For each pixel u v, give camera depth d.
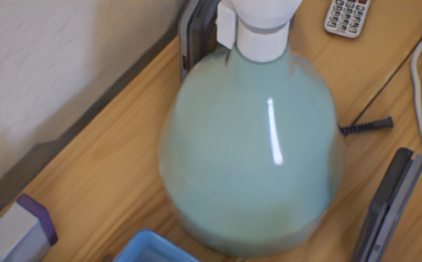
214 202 0.548
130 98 0.680
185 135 0.536
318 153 0.533
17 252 0.564
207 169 0.532
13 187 0.681
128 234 0.619
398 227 0.623
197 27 0.584
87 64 0.671
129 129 0.665
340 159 0.571
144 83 0.688
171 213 0.628
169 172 0.570
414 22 0.722
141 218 0.626
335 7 0.721
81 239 0.617
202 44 0.598
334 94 0.683
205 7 0.589
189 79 0.548
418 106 0.672
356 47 0.708
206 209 0.557
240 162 0.520
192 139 0.531
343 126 0.668
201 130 0.525
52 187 0.639
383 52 0.705
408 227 0.623
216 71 0.520
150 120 0.670
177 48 0.706
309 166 0.533
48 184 0.640
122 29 0.687
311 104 0.523
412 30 0.717
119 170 0.646
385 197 0.514
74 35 0.631
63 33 0.617
